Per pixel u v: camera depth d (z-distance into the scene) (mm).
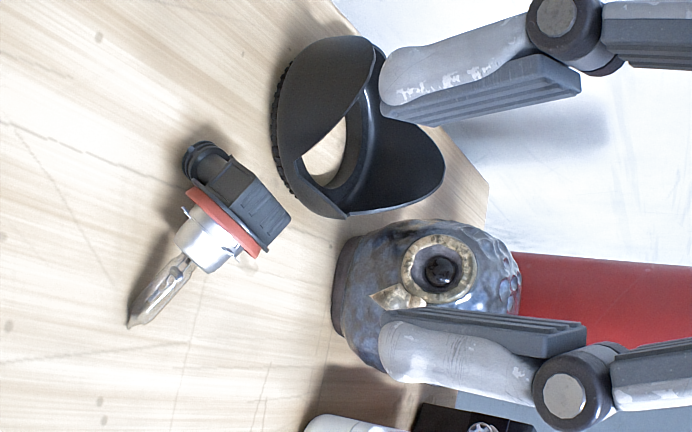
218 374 207
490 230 719
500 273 242
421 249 243
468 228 251
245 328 219
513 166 476
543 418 82
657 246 631
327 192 247
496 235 739
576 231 640
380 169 273
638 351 76
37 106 139
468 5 268
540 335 85
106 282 163
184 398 192
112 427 165
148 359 178
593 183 474
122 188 166
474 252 239
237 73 206
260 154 221
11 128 133
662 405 73
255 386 226
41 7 137
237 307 215
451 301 233
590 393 77
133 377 172
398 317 107
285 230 238
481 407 1488
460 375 96
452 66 99
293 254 244
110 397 165
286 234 239
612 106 333
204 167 179
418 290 236
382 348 108
